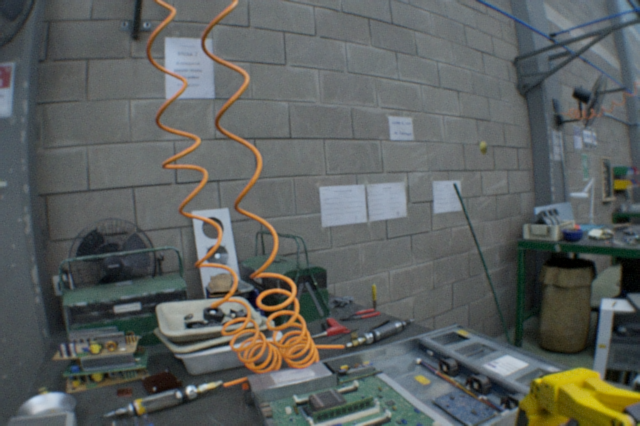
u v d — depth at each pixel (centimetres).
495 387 72.9
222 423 71.2
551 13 356.0
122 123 149.9
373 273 221.9
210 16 167.3
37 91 129.0
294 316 76.0
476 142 270.7
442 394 76.4
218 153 173.1
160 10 154.4
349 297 156.7
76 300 103.4
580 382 27.9
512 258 300.7
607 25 488.9
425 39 242.1
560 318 236.2
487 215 278.9
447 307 257.1
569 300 232.2
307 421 69.5
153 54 154.8
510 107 297.2
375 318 133.2
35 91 125.6
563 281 232.1
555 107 302.4
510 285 301.6
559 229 240.5
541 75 295.0
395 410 71.1
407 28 234.0
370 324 127.5
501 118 289.0
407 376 87.2
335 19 204.2
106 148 146.9
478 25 276.0
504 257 293.9
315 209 200.6
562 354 239.5
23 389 110.8
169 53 158.3
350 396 79.0
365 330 122.2
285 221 191.8
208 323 105.2
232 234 178.1
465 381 80.5
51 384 82.9
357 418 69.9
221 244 169.5
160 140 159.3
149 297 115.2
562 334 234.8
